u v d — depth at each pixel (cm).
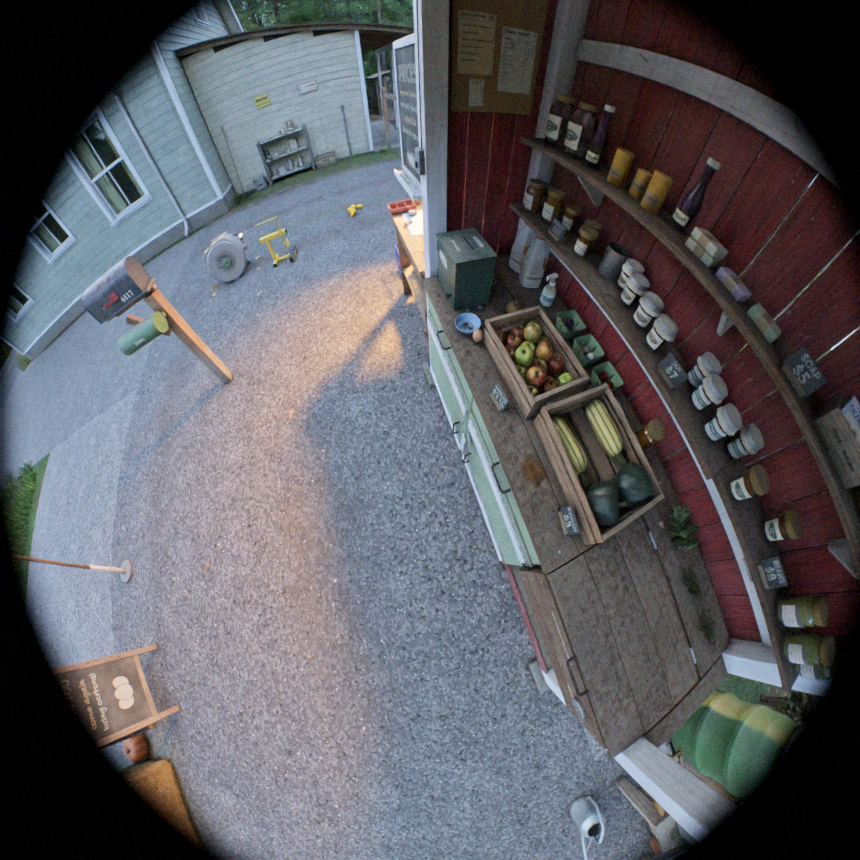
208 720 93.6
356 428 183.1
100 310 89.3
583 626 63.3
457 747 103.0
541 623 88.0
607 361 94.2
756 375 44.3
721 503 60.0
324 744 99.6
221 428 181.9
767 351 31.5
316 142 405.7
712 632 55.5
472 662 124.9
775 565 35.0
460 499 164.3
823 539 28.4
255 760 88.0
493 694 116.6
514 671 121.9
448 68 53.6
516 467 83.8
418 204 169.7
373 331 219.9
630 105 46.4
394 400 192.3
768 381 41.3
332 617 133.0
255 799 75.0
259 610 130.6
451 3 36.5
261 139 348.9
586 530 70.4
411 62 55.5
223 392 196.3
